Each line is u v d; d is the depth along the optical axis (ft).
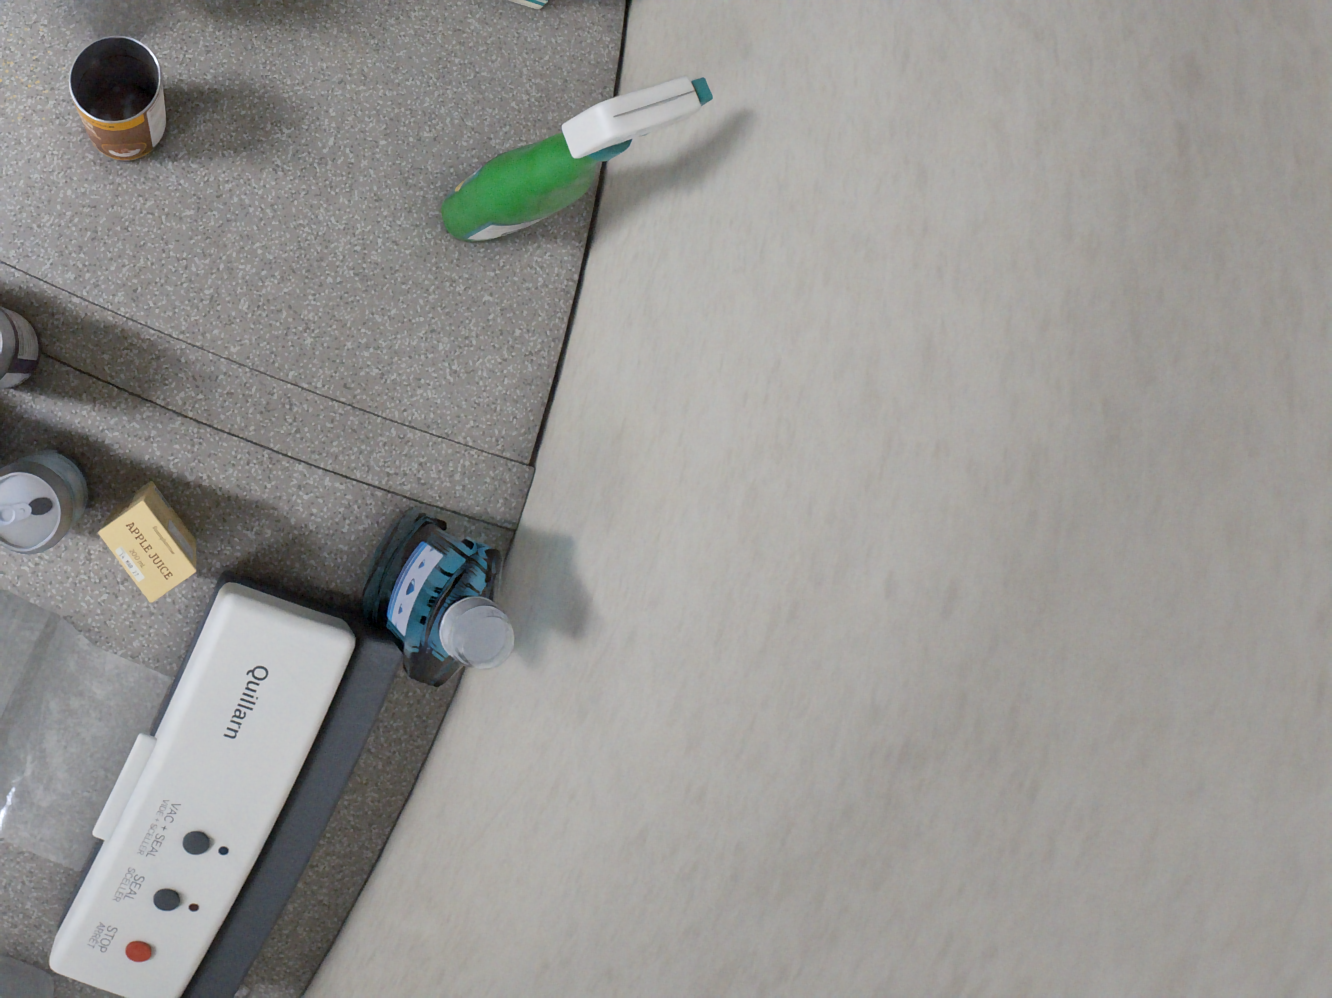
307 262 2.103
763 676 0.754
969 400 0.640
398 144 2.235
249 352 2.008
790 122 1.306
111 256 2.117
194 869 1.243
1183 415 0.326
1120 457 0.385
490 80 2.311
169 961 1.127
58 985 1.244
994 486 0.543
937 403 0.694
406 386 1.959
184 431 1.926
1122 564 0.327
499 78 2.313
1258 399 0.244
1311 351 0.199
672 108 1.336
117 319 2.048
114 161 2.227
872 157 1.016
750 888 0.519
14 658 1.675
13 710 1.615
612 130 1.338
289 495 1.853
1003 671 0.401
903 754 0.459
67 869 1.417
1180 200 0.405
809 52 1.302
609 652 1.144
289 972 1.263
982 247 0.709
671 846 0.694
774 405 1.048
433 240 2.119
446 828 1.262
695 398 1.297
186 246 2.126
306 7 2.417
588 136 1.385
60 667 1.668
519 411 1.917
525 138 2.234
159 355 2.008
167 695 1.638
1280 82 0.291
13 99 2.307
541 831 0.982
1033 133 0.665
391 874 1.322
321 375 1.979
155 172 2.213
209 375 1.985
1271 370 0.238
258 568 1.776
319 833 1.303
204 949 1.145
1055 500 0.447
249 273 2.094
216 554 1.793
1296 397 0.202
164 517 1.634
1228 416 0.272
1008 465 0.536
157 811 1.310
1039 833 0.240
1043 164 0.635
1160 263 0.414
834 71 1.197
